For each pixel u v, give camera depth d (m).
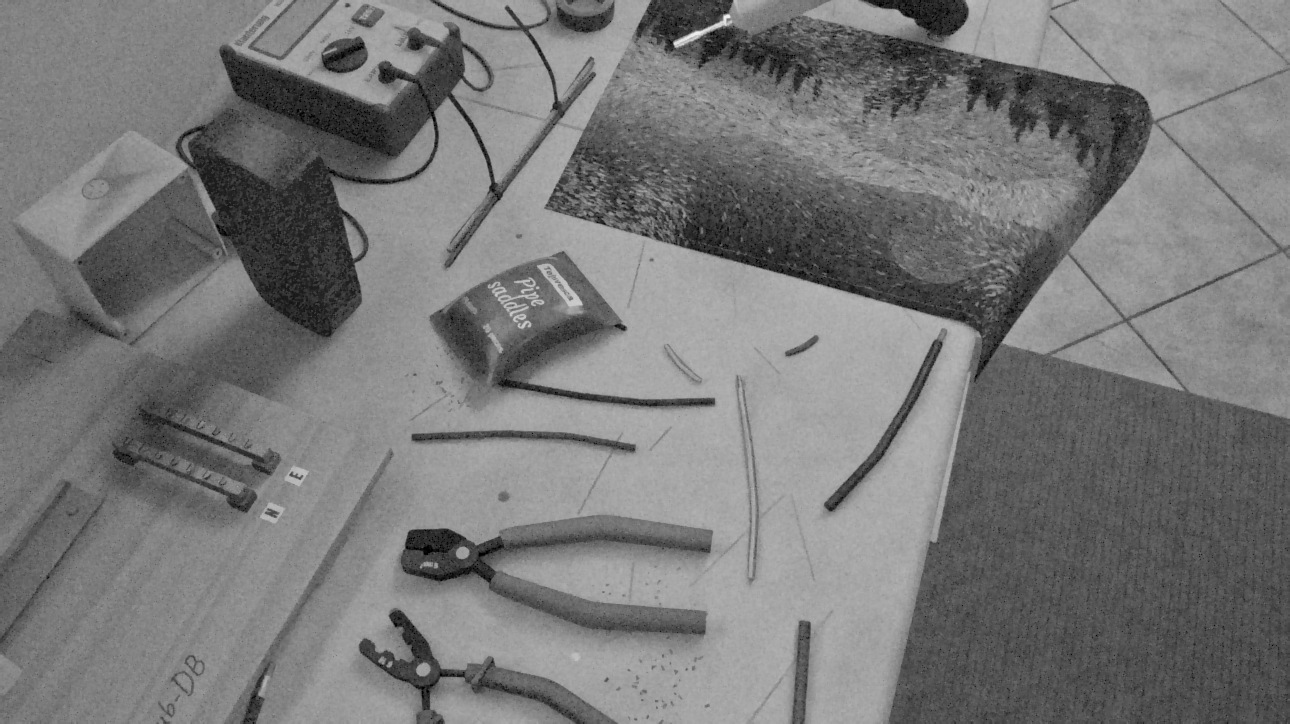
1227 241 1.980
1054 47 2.235
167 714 0.710
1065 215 0.974
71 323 0.867
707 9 1.103
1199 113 2.142
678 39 1.064
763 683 0.755
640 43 1.078
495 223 0.962
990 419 1.784
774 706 0.747
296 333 0.902
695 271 0.936
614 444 0.845
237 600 0.750
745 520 0.818
